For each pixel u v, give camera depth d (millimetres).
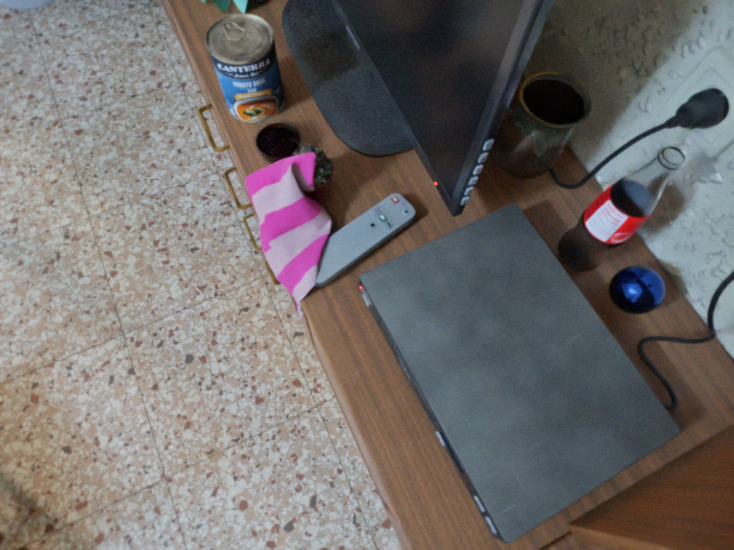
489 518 480
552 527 513
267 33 627
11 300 1323
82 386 1242
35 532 1110
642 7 527
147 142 1546
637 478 536
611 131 636
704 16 471
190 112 1601
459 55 450
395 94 635
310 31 766
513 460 494
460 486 525
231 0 802
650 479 518
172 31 1740
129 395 1238
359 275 617
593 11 588
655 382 579
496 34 386
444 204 664
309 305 599
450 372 527
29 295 1331
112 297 1339
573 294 570
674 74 524
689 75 498
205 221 1444
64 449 1182
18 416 1207
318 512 1151
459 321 550
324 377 1277
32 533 1109
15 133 1539
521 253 588
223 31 625
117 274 1366
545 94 626
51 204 1444
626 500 492
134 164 1512
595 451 501
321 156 605
